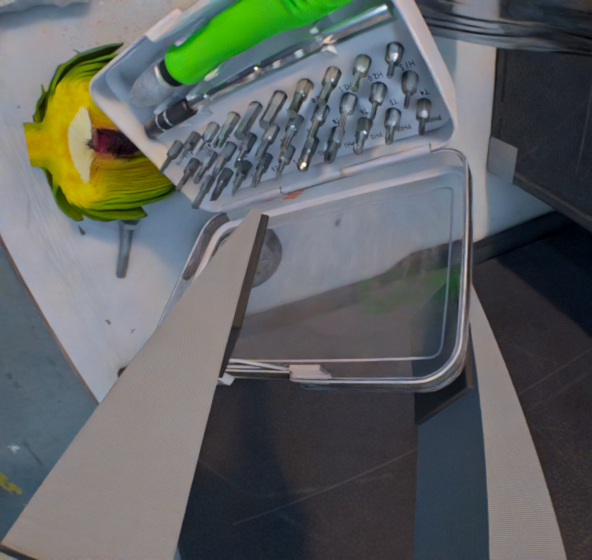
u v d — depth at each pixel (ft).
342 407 1.039
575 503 0.723
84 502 0.171
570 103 0.848
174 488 0.187
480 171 1.237
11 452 4.713
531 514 0.220
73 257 0.951
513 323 1.166
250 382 1.139
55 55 0.702
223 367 0.302
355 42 0.353
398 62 0.334
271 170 0.522
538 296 1.235
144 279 1.053
